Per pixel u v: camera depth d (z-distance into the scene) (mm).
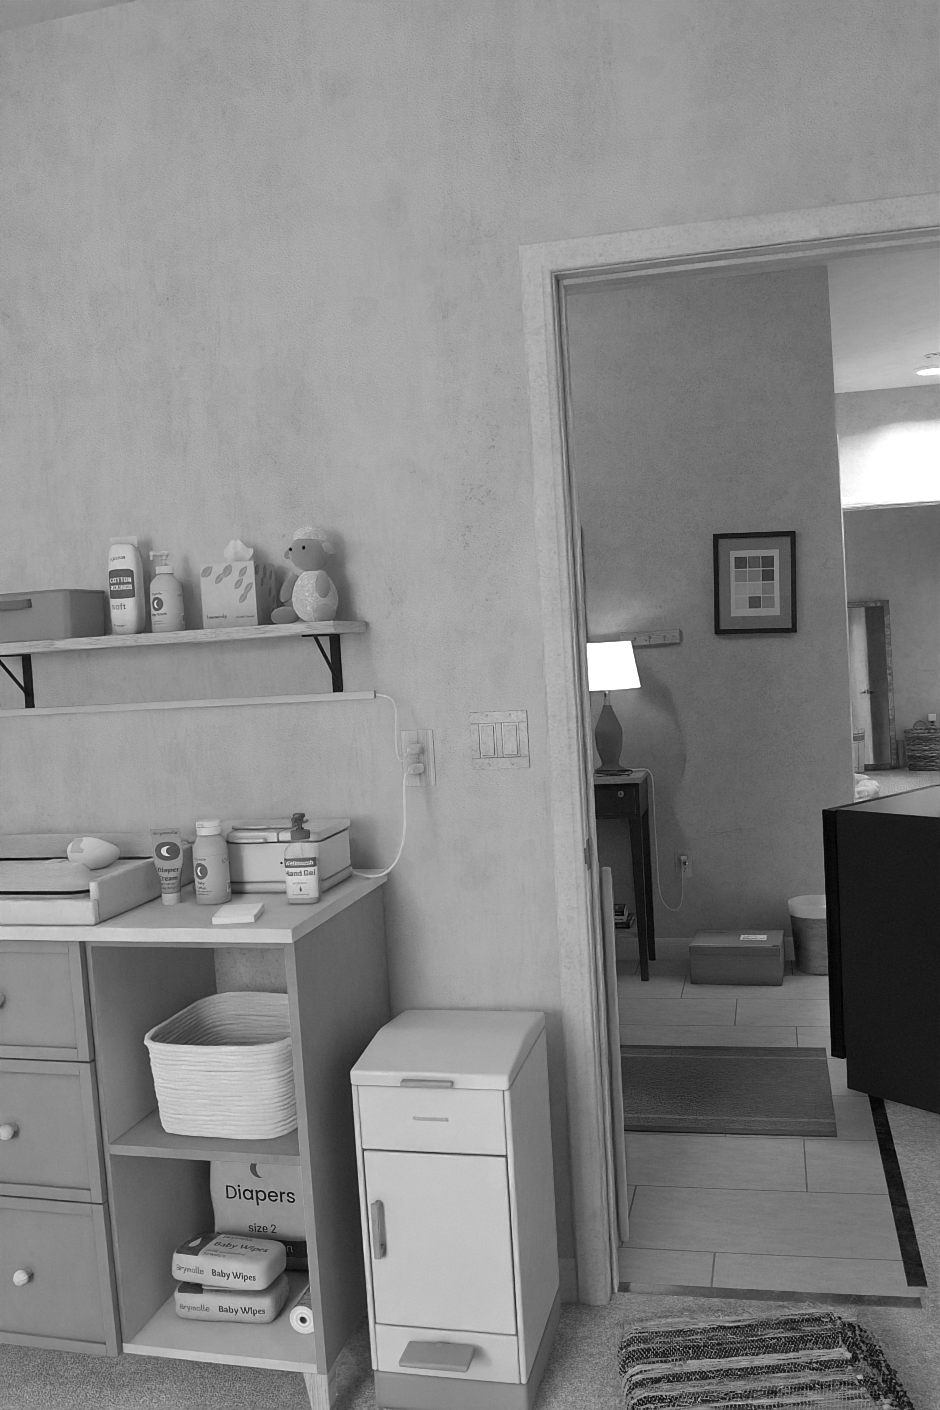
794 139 2152
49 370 2538
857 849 3280
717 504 4746
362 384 2374
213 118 2415
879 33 2105
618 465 4829
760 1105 3312
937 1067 3128
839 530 4642
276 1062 2053
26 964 2069
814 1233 2588
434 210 2318
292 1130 2092
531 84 2259
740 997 4329
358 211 2355
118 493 2516
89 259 2500
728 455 4724
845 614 4656
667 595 4815
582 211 2251
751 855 4798
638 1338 2110
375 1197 2037
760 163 2169
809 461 4652
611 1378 2115
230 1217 2324
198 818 2517
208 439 2460
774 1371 1981
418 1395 2041
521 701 2337
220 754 2496
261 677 2463
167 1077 2087
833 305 5184
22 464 2567
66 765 2585
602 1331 2267
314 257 2382
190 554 2485
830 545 4653
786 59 2146
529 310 2271
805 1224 2632
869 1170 2874
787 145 2155
